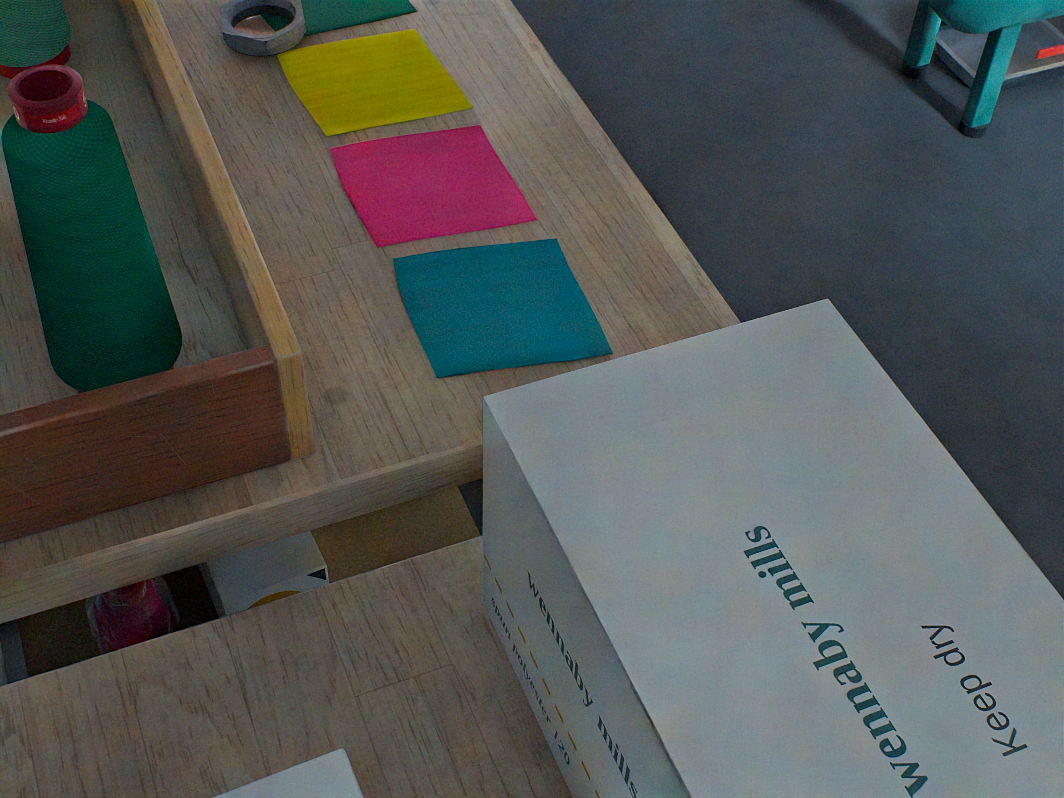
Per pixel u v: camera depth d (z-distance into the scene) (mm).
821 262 2018
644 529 468
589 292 735
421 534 1059
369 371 693
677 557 461
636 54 2352
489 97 846
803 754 415
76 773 546
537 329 715
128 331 627
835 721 422
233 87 846
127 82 838
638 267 749
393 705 570
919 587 456
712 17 2432
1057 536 1700
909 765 413
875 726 421
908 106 2276
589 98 2266
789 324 535
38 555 614
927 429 502
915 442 497
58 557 614
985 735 420
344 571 1035
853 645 440
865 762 413
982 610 450
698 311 728
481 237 762
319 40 881
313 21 894
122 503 628
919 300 1971
